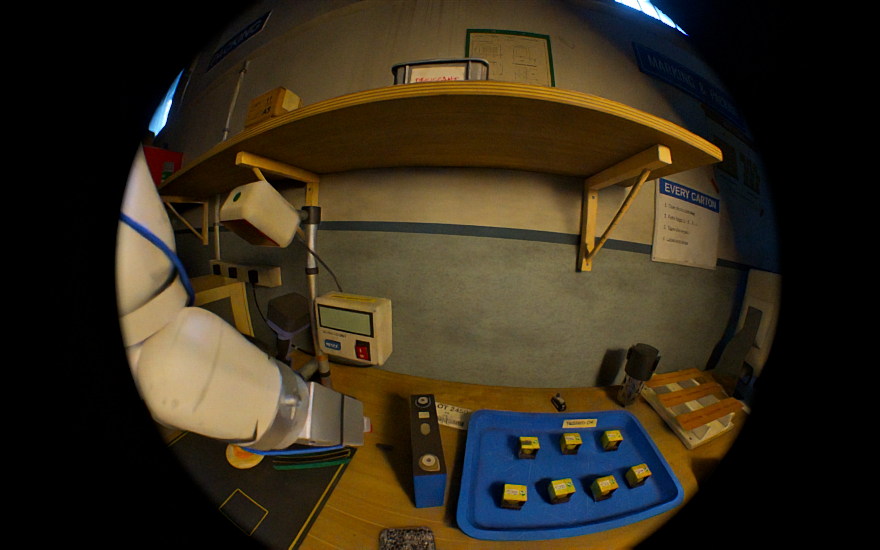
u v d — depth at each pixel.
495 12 0.354
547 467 0.260
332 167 0.440
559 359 0.490
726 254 0.363
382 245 0.502
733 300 0.373
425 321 0.519
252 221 0.177
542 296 0.472
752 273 0.277
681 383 0.365
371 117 0.232
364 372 0.515
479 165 0.422
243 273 0.538
